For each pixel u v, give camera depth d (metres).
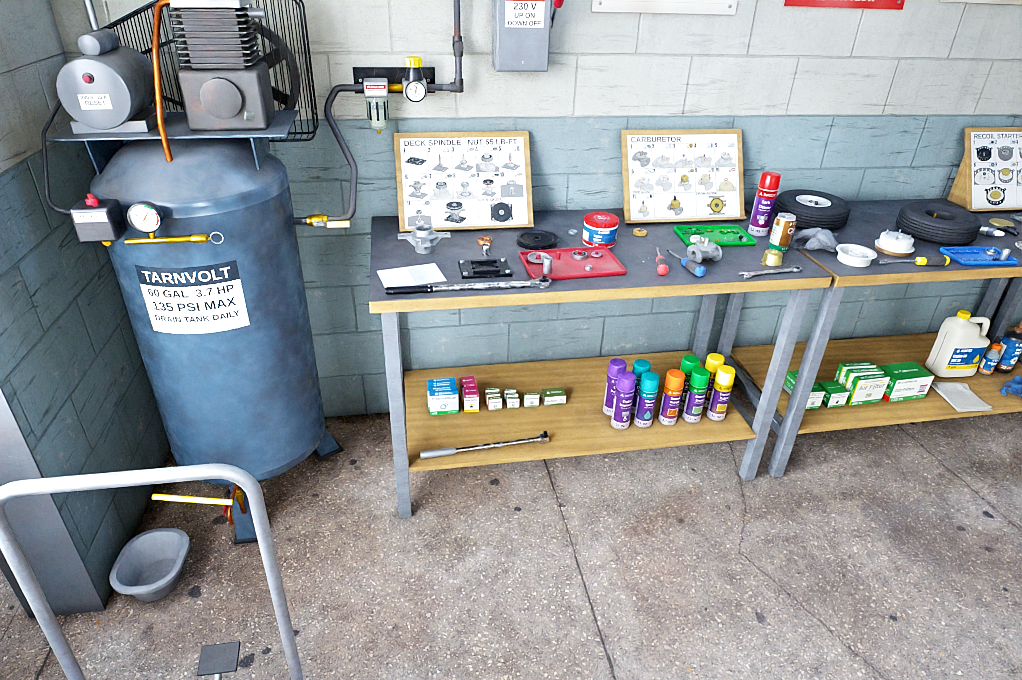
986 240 2.264
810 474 2.482
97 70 1.516
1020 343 2.638
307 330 2.058
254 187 1.686
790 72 2.277
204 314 1.739
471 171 2.181
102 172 1.664
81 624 1.847
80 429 1.830
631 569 2.075
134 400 2.207
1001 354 2.698
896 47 2.295
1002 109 2.496
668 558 2.117
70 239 1.842
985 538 2.223
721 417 2.381
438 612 1.921
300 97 1.891
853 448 2.621
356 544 2.131
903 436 2.696
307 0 1.911
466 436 2.271
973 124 2.509
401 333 2.555
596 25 2.087
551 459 2.517
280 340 1.915
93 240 1.519
